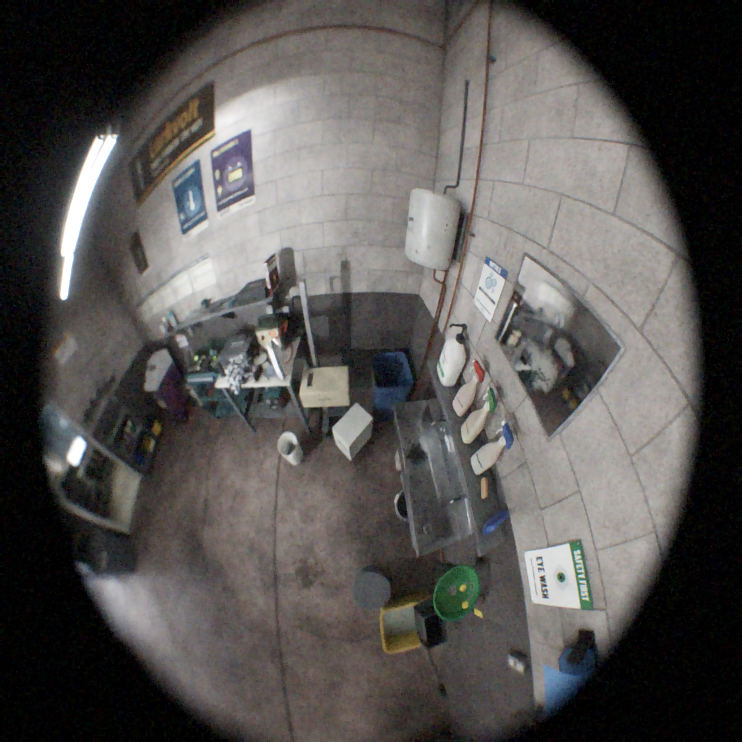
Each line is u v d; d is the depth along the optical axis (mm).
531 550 283
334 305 1649
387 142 733
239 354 1311
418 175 916
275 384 1309
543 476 346
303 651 447
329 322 1768
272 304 1370
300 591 890
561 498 237
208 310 1167
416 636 532
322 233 1191
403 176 928
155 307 942
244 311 1483
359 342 1976
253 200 843
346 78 328
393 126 637
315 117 528
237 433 1844
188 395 1843
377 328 1883
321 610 796
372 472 1778
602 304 129
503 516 462
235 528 1113
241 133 416
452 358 889
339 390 1431
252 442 1816
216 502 1208
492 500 581
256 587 780
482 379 708
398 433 1178
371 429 1911
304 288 1114
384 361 2062
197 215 677
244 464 1616
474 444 779
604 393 140
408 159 828
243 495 1383
